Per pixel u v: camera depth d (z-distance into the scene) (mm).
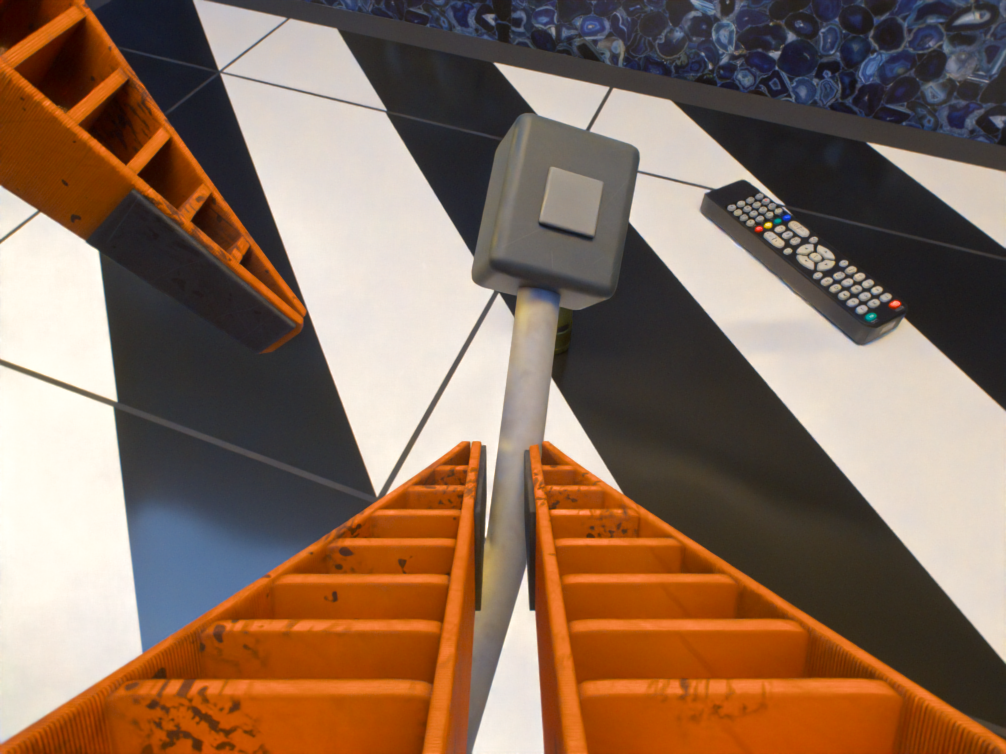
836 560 431
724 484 463
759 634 76
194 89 756
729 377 520
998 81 686
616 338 542
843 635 402
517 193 141
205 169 667
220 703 66
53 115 109
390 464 467
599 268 144
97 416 486
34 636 391
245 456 468
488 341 537
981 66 682
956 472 473
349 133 710
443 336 540
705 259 602
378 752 67
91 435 476
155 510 442
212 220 133
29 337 529
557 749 66
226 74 778
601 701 66
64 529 432
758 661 77
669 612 88
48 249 591
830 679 68
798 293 579
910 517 451
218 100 744
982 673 390
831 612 410
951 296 580
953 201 662
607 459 473
